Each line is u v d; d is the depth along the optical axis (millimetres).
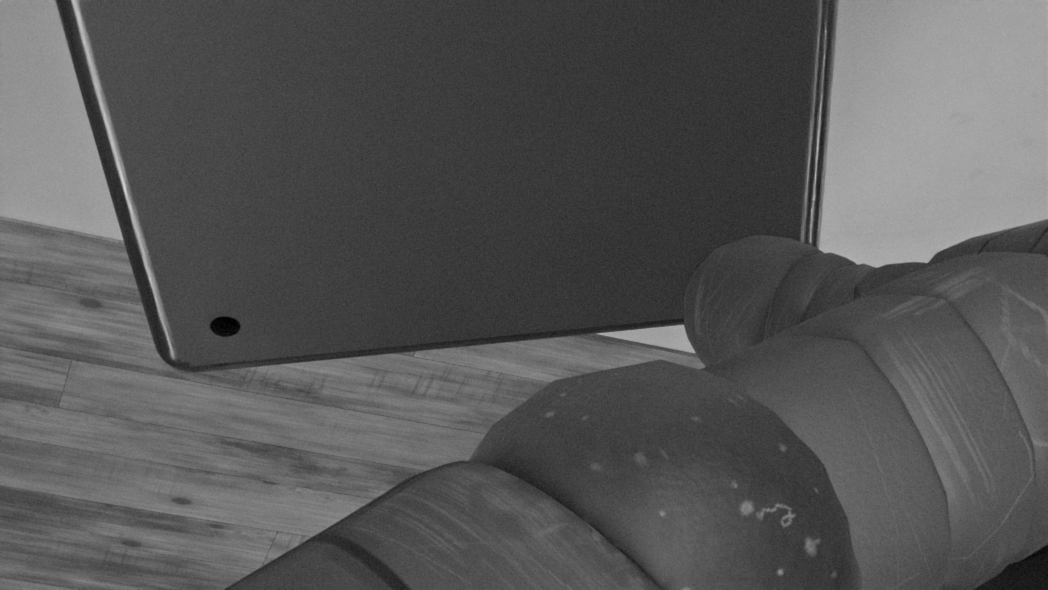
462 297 269
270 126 241
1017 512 98
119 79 233
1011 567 116
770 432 91
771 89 244
